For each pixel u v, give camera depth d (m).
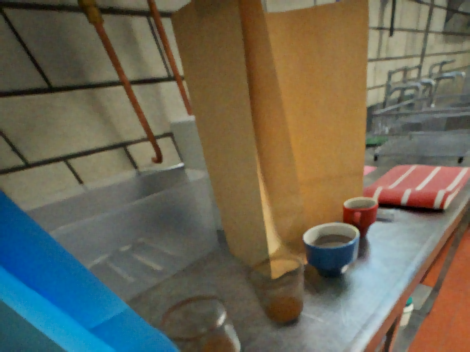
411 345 1.357
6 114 0.381
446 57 1.647
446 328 1.416
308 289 0.340
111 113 0.473
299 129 0.369
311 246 0.306
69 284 0.183
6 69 0.366
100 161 0.487
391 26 0.982
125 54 0.457
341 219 0.471
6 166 0.400
